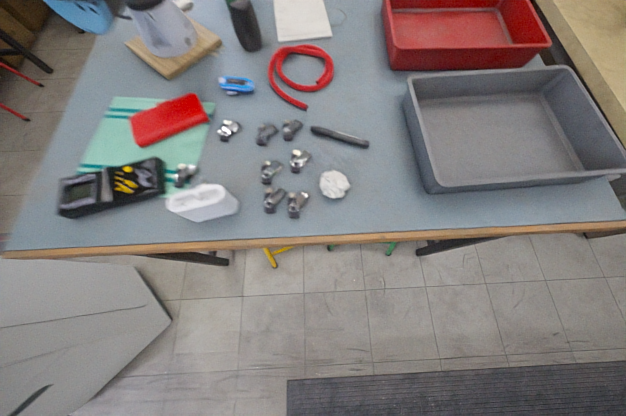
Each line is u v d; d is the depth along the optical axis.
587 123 0.396
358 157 0.424
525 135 0.437
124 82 0.493
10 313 0.537
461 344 0.976
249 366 0.952
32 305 0.588
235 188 0.403
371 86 0.486
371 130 0.446
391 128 0.447
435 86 0.435
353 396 0.911
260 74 0.500
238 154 0.428
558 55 0.543
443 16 0.563
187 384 0.931
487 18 0.559
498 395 0.911
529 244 1.126
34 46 1.646
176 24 0.465
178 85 0.490
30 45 1.637
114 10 0.349
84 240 0.371
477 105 0.463
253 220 0.382
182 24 0.475
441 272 1.081
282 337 0.989
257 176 0.411
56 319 0.609
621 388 0.917
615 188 0.448
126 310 0.823
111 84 0.491
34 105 1.452
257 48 0.521
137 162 0.397
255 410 0.900
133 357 0.945
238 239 0.373
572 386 0.920
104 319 0.725
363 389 0.920
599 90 0.446
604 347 0.970
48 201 0.396
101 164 0.421
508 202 0.391
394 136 0.441
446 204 0.391
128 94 0.481
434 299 1.040
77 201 0.369
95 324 0.688
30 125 1.396
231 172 0.414
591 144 0.393
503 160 0.418
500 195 0.396
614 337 0.983
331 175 0.379
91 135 0.445
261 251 1.120
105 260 1.108
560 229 0.375
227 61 0.514
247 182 0.407
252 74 0.500
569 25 0.493
